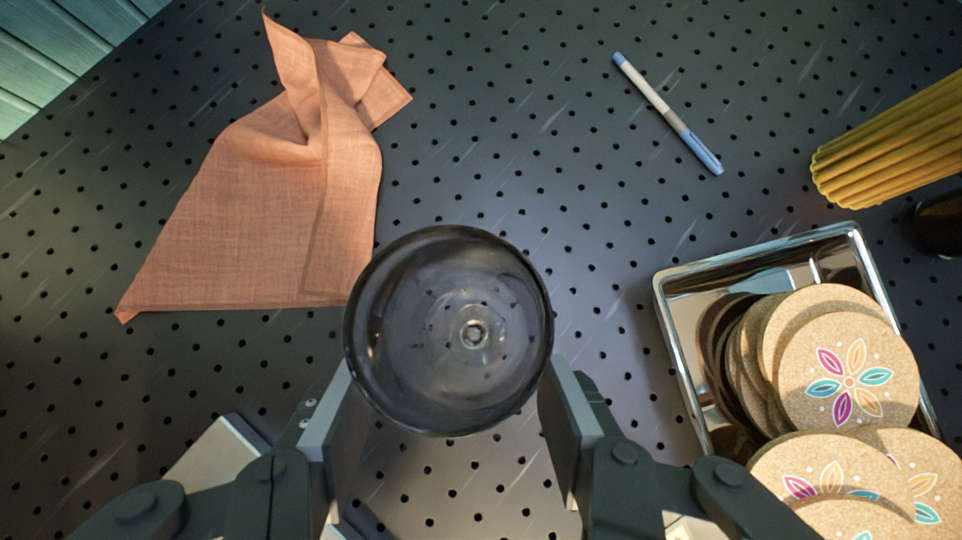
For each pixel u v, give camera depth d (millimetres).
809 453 233
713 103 345
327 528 260
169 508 62
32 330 300
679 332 302
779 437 240
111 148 330
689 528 70
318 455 78
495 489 282
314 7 359
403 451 287
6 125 326
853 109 346
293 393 293
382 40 354
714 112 343
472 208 324
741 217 325
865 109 347
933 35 362
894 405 251
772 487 238
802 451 233
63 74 333
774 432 268
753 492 70
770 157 336
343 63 340
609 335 305
